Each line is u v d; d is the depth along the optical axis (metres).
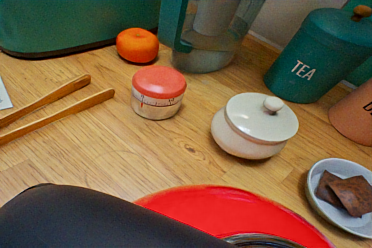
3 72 0.298
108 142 0.262
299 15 0.417
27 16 0.268
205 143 0.287
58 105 0.281
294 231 0.133
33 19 0.274
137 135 0.275
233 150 0.245
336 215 0.251
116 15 0.336
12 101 0.273
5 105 0.265
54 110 0.276
